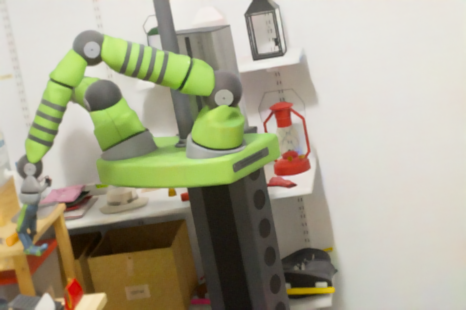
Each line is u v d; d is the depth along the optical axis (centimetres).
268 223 362.8
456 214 420.0
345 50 410.5
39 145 312.5
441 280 426.9
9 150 436.0
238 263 363.8
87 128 429.8
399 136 415.6
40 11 421.1
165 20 339.6
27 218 317.9
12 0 421.4
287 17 410.2
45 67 426.1
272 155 339.9
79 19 420.0
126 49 313.0
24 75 427.9
